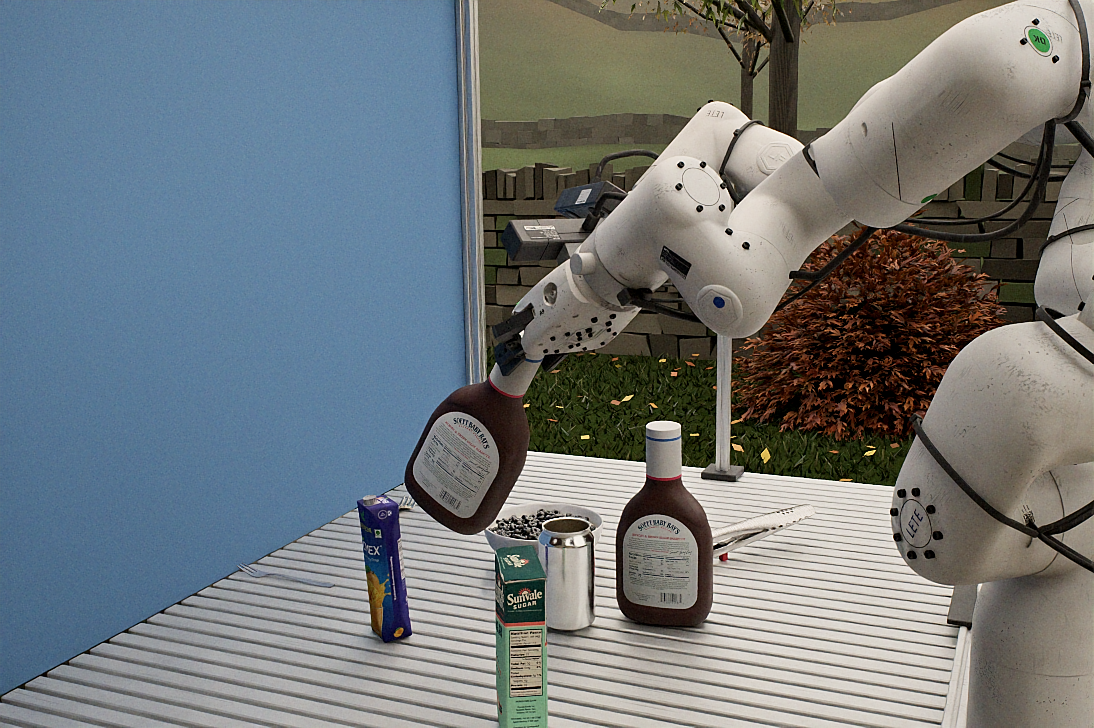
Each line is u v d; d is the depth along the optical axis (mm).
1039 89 722
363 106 1761
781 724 1117
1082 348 693
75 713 1159
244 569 1532
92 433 1294
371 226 1803
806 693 1176
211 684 1218
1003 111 725
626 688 1193
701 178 927
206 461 1476
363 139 1767
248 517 1563
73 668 1261
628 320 1080
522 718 1047
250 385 1549
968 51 723
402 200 1885
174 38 1376
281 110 1575
